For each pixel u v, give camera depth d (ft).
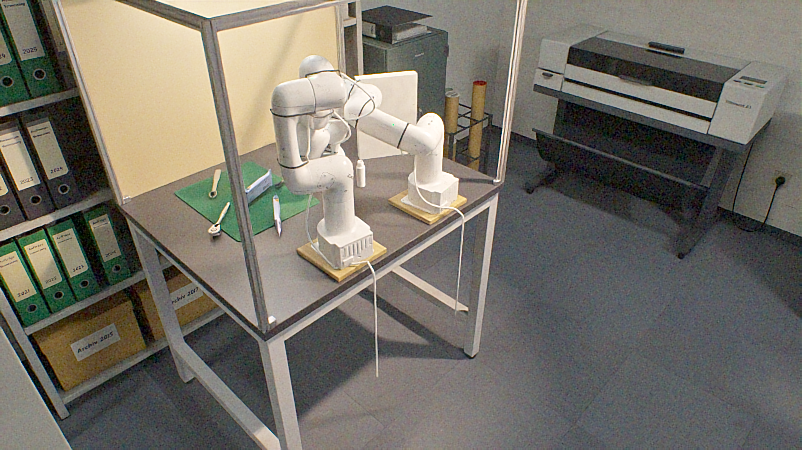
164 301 6.323
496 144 13.009
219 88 3.042
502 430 6.591
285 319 4.249
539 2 11.300
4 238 5.359
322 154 5.004
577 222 10.299
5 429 1.911
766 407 6.856
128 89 5.249
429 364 7.440
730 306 8.402
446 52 9.032
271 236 5.158
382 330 7.963
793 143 9.123
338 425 6.639
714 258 9.402
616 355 7.580
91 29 4.802
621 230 10.088
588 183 11.510
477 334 7.280
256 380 7.196
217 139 6.198
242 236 3.645
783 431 6.564
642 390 7.083
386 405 6.884
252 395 6.996
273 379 4.504
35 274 5.771
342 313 8.250
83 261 6.101
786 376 7.266
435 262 9.281
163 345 7.349
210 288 4.573
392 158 6.470
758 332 7.943
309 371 7.328
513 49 5.174
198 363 6.493
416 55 8.522
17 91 4.978
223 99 3.105
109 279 6.433
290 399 4.765
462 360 7.500
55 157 5.456
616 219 10.389
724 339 7.829
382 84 6.001
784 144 9.224
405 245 5.071
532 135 12.791
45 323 6.014
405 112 6.268
